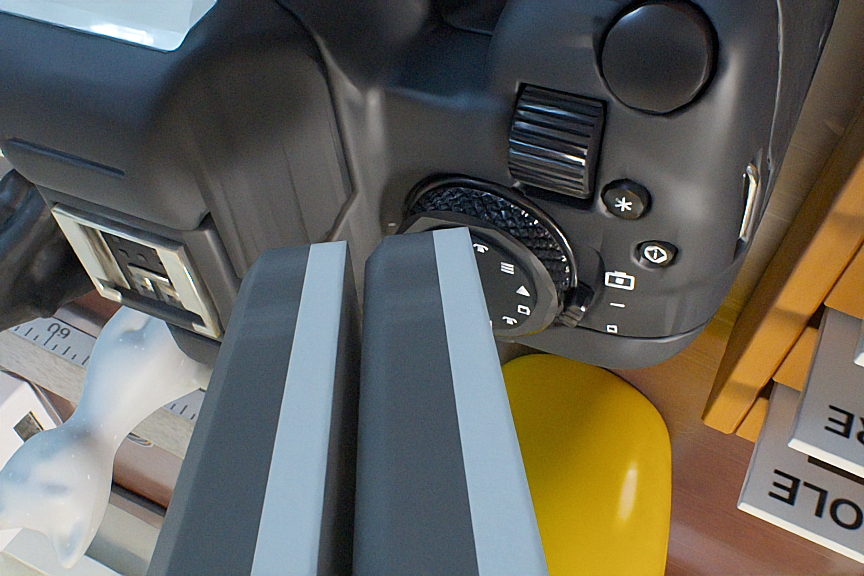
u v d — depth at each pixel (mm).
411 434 51
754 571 324
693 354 248
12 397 515
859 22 160
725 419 212
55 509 278
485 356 58
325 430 52
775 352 187
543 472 237
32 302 336
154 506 619
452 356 58
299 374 58
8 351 421
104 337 305
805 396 164
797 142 184
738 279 220
